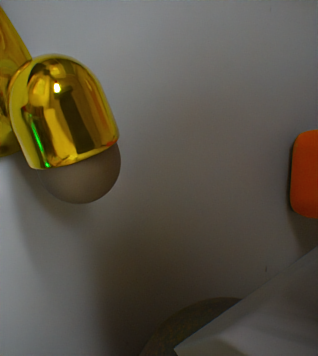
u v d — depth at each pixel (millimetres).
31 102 145
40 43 200
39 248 200
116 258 213
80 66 150
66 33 204
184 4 226
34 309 200
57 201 203
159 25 221
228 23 235
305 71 254
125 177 215
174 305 225
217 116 233
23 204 198
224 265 235
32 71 147
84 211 208
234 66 237
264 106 244
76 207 206
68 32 204
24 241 198
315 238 258
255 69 242
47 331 202
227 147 236
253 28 241
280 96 248
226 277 236
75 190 151
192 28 228
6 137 184
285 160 249
